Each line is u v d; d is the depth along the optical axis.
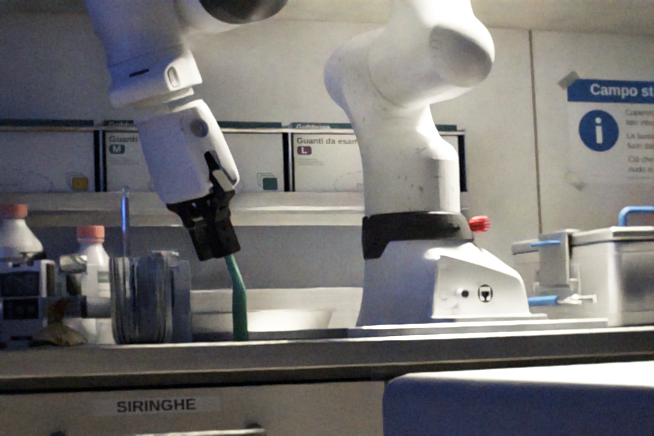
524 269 2.172
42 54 2.179
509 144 2.401
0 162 2.073
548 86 2.432
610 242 1.956
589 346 1.785
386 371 1.740
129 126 2.127
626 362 1.839
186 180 1.688
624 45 2.483
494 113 2.397
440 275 1.862
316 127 2.222
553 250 2.073
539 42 2.433
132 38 1.668
